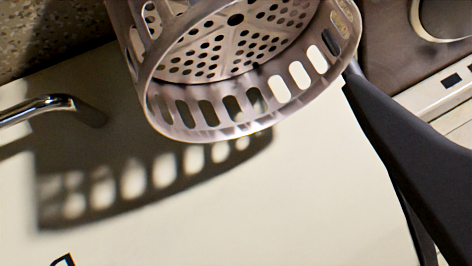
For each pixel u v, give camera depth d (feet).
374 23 1.455
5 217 0.787
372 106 0.214
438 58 1.830
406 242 1.007
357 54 1.613
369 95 0.222
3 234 0.779
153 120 0.646
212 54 0.759
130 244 0.816
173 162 0.859
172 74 0.748
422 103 1.815
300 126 0.923
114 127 0.863
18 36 0.864
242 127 0.772
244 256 0.869
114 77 0.905
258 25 0.765
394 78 1.754
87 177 0.826
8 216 0.788
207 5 0.566
